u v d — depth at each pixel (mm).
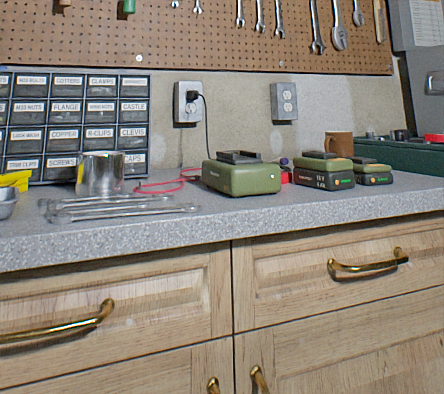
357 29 1542
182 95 1189
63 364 542
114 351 568
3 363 519
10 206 611
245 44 1341
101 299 580
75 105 963
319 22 1482
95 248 557
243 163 789
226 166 775
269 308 663
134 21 1223
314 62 1427
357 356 704
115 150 894
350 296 722
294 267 698
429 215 834
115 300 585
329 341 687
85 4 1175
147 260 613
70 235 549
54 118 947
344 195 755
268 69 1350
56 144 933
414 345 752
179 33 1263
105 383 554
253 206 677
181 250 635
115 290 592
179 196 767
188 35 1272
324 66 1439
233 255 663
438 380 745
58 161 919
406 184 857
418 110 1454
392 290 757
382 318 734
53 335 510
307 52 1427
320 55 1445
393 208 757
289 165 1189
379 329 727
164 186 875
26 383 527
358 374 695
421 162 1041
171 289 617
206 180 847
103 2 1197
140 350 580
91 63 1138
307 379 663
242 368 624
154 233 590
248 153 843
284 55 1388
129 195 767
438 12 1723
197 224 616
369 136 1283
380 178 853
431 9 1711
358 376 693
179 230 604
